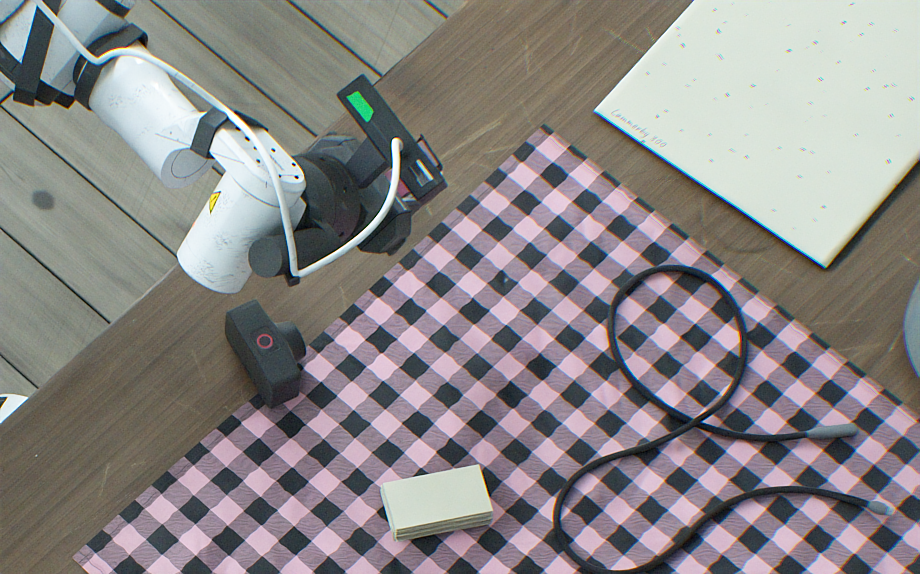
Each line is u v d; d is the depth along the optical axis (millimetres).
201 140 2084
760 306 2424
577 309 2417
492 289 2423
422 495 2305
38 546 2302
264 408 2365
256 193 2056
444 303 2415
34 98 2181
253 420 2359
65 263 3436
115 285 3425
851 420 2379
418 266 2430
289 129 3532
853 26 2547
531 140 2490
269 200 2059
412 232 2446
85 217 3466
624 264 2438
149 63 2159
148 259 3443
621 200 2466
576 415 2372
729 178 2473
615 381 2387
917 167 2492
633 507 2336
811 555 2323
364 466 2344
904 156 2489
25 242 3447
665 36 2536
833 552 2324
